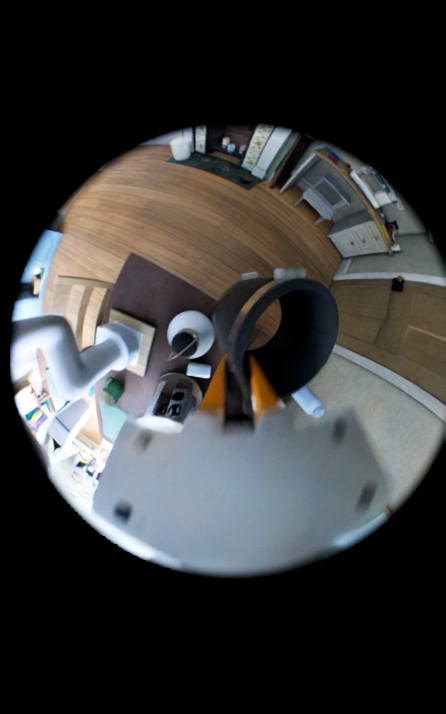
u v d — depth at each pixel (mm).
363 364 605
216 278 1003
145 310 343
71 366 109
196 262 920
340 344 854
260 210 805
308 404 397
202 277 977
